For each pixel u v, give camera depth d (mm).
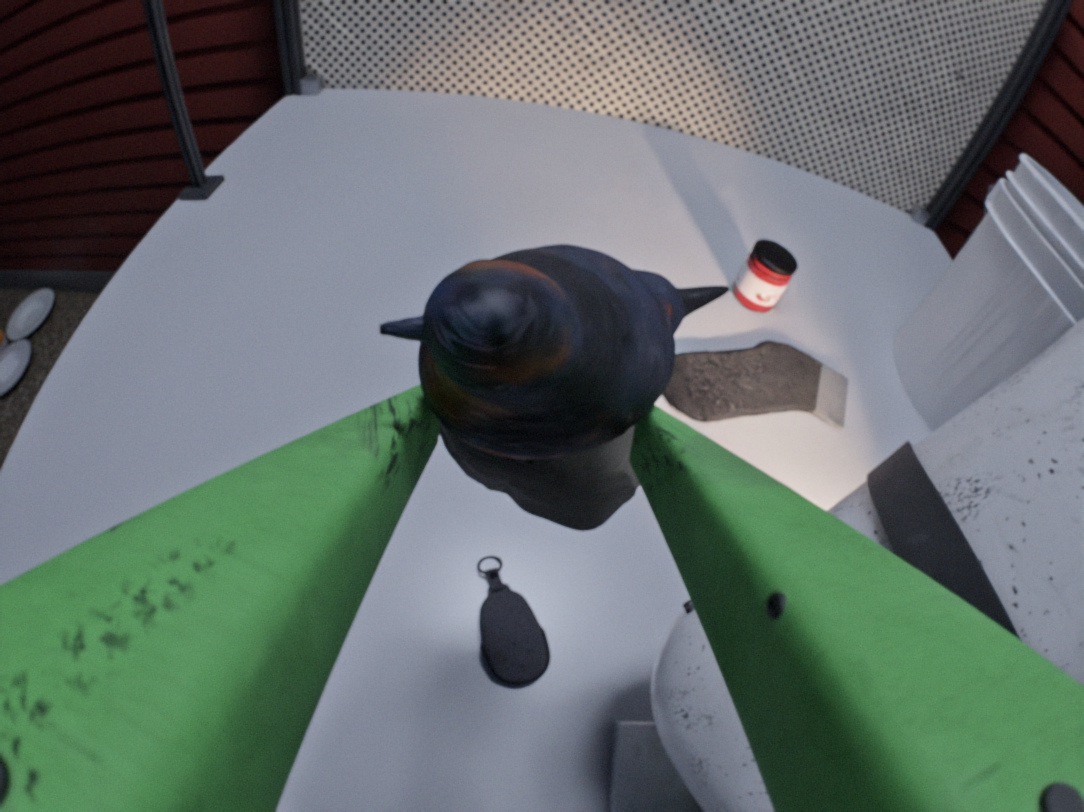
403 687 325
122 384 419
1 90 647
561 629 367
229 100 896
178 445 396
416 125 770
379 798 274
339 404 449
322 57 784
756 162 885
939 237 1032
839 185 922
